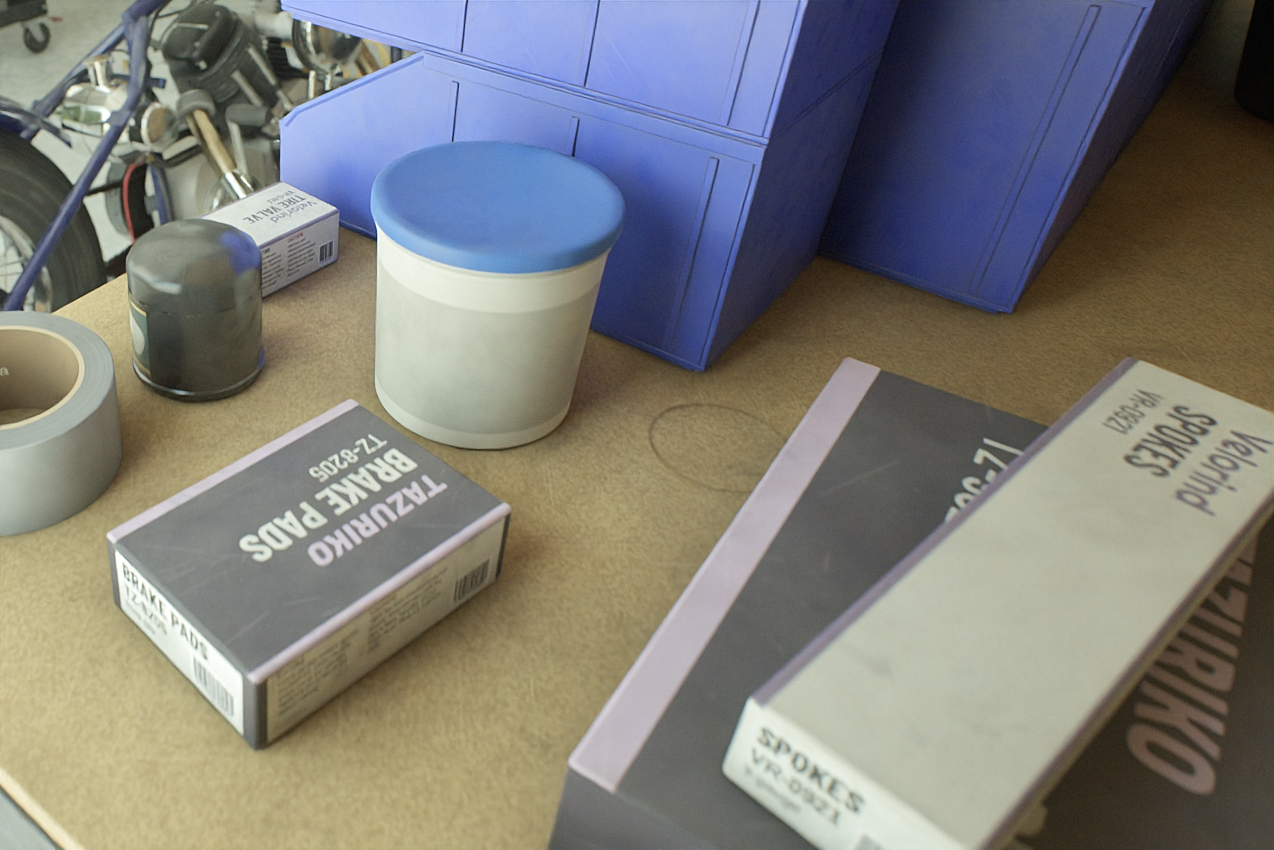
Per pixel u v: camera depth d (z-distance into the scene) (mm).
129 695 416
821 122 529
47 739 402
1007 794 281
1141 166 718
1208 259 628
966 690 306
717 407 539
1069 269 624
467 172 512
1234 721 335
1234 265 622
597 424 532
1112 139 618
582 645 427
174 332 531
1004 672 310
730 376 558
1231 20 911
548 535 475
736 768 320
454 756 391
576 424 532
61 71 3584
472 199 491
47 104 1994
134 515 493
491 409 503
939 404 457
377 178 509
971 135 560
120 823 375
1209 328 576
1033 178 549
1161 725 334
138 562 416
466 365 491
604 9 506
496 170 512
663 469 505
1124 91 551
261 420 543
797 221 570
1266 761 324
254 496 443
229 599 400
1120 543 347
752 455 510
